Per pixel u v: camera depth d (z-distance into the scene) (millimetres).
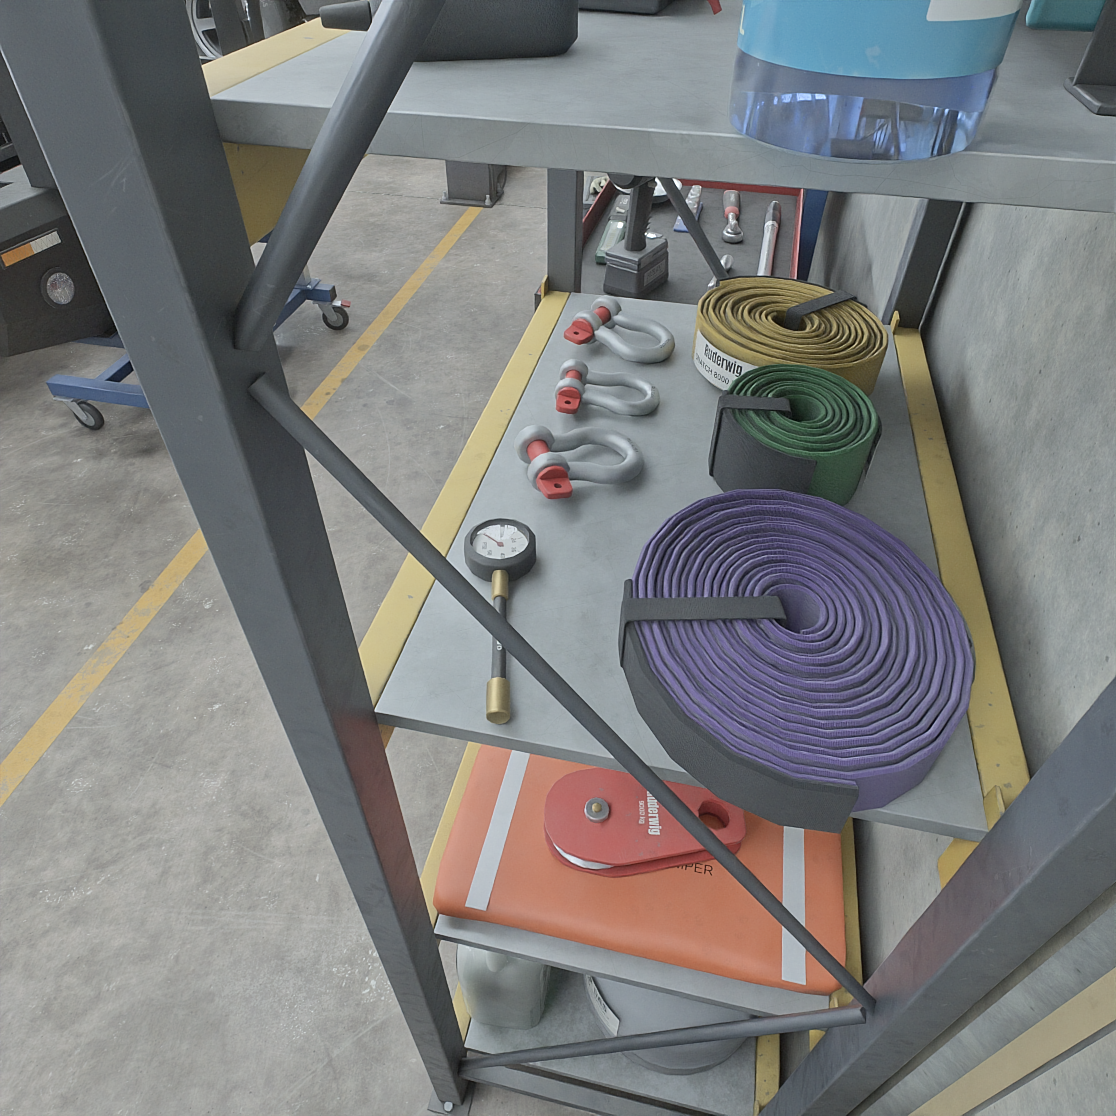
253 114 295
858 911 922
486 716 551
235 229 317
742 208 1706
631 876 871
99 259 293
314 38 380
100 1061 1245
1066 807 412
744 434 691
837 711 507
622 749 479
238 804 1571
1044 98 303
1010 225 774
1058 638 553
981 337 808
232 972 1343
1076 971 485
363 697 535
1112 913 446
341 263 3485
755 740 492
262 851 1500
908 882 773
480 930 860
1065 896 443
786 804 485
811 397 744
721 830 873
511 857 886
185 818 1548
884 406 873
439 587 662
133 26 250
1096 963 469
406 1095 1215
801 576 604
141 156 262
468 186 3990
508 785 951
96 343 2255
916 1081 691
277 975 1340
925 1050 670
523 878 868
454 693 582
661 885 864
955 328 899
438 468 2389
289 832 1529
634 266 1327
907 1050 651
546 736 555
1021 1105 506
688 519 648
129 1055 1251
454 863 881
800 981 793
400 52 242
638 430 834
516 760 977
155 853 1496
